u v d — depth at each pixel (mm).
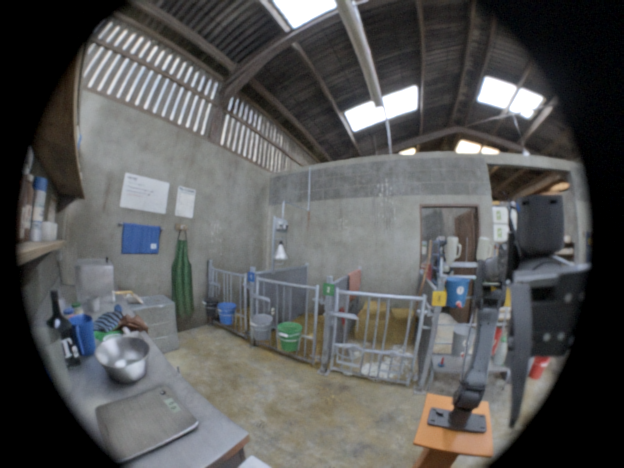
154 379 399
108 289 839
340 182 3425
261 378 1614
